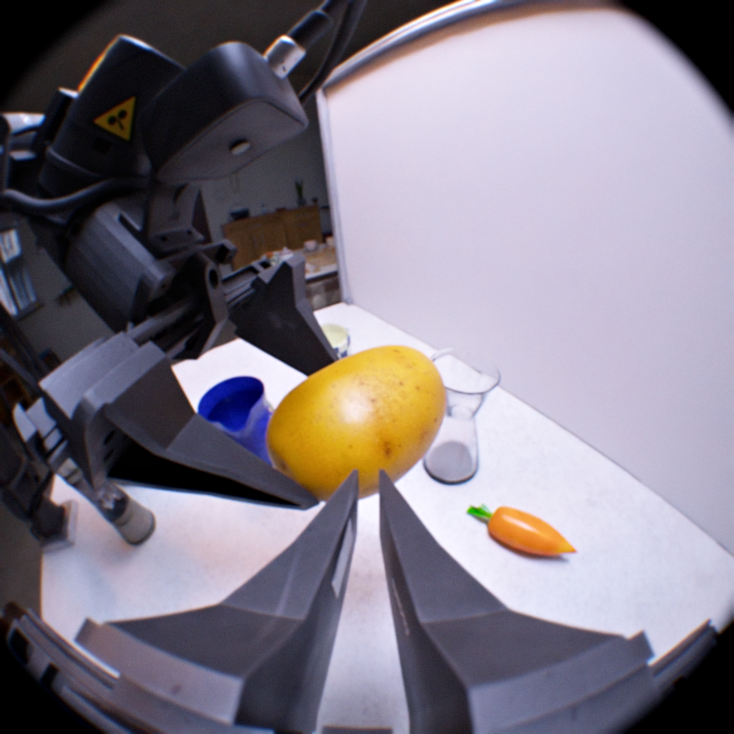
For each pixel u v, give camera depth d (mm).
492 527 264
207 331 110
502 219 352
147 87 54
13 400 1669
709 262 132
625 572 185
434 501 327
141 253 83
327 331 598
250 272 167
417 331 640
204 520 319
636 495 259
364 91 425
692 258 150
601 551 220
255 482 84
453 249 457
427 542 55
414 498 335
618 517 245
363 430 98
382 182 526
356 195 618
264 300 156
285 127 76
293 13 956
